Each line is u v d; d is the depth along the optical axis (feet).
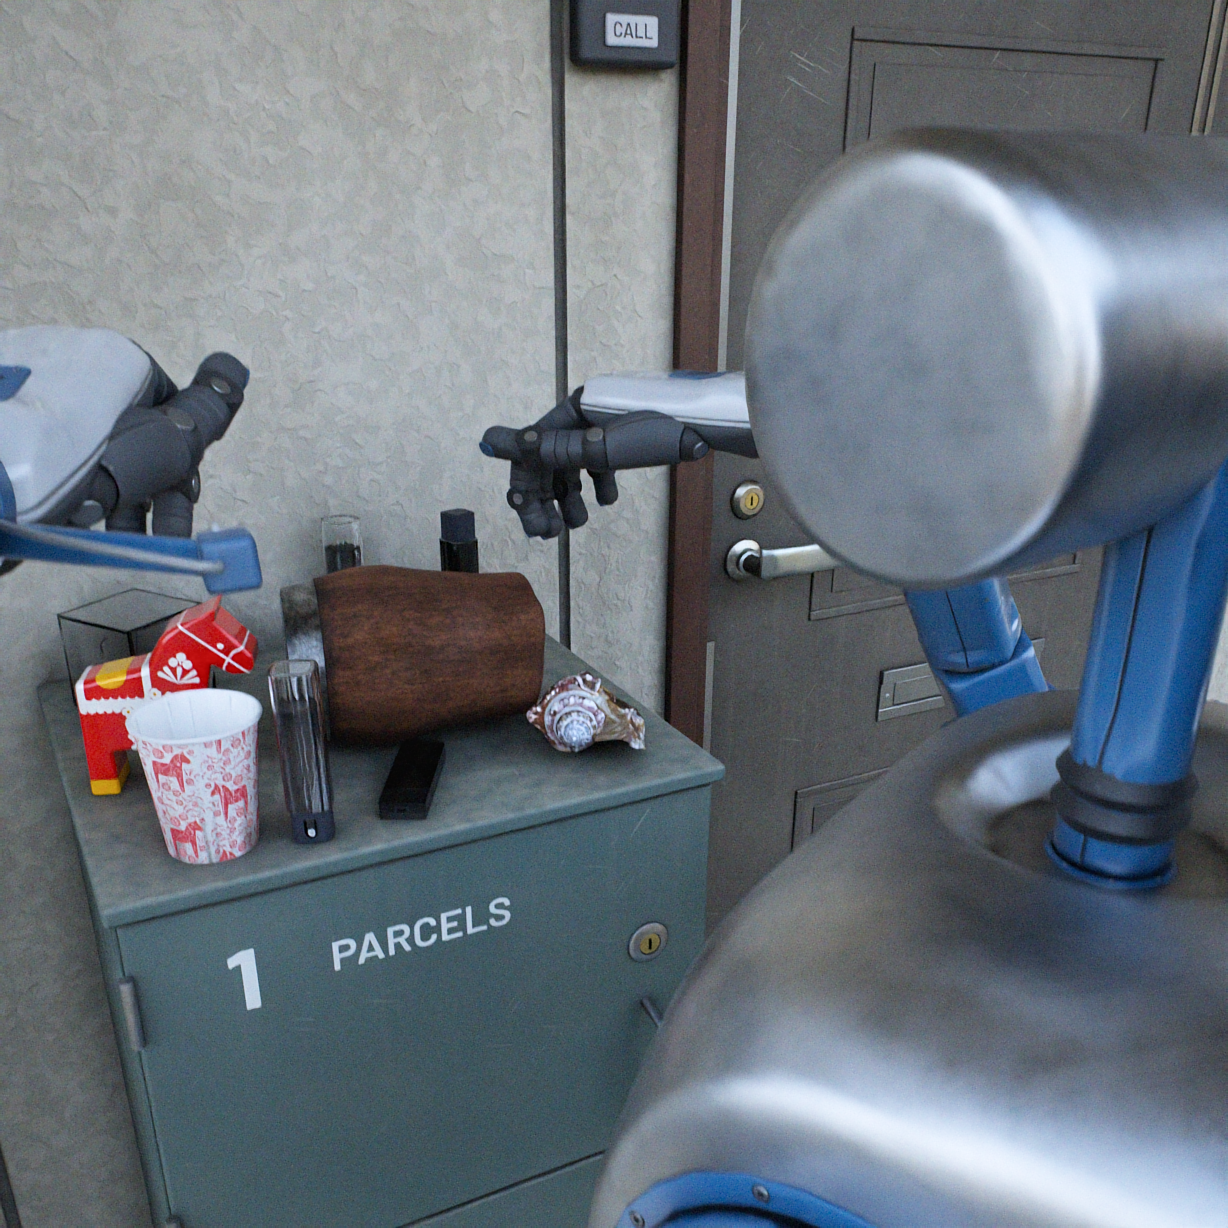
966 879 1.209
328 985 2.736
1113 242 0.945
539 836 2.857
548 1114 3.205
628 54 3.484
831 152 4.074
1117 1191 0.958
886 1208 1.062
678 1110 1.187
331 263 3.394
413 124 3.360
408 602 2.878
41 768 3.534
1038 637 5.437
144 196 3.123
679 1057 1.220
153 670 2.725
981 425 1.000
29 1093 3.893
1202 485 1.153
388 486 3.706
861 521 1.122
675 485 4.130
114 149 3.055
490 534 3.923
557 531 3.262
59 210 3.048
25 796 3.542
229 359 2.010
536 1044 3.094
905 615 5.010
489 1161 3.168
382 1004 2.825
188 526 2.083
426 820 2.747
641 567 4.236
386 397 3.603
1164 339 0.978
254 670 3.521
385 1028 2.854
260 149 3.207
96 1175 4.118
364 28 3.216
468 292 3.602
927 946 1.135
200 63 3.073
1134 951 1.095
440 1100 3.014
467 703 2.974
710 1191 1.176
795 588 4.689
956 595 3.172
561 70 3.512
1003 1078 1.026
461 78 3.373
